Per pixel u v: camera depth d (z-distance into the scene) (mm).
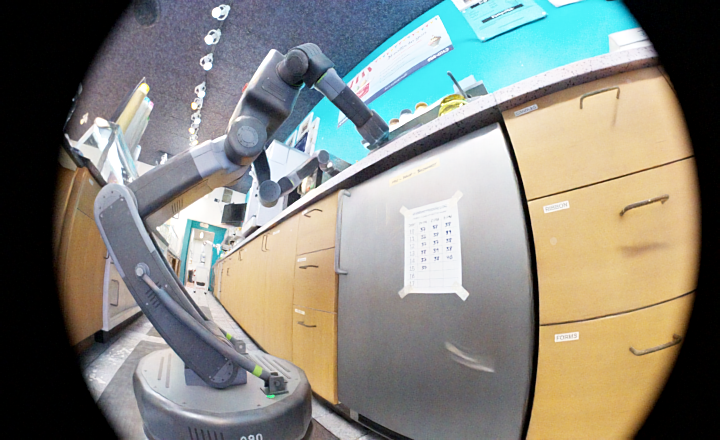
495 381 310
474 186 435
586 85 249
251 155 498
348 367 591
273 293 1115
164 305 255
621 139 201
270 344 1056
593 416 147
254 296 1406
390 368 486
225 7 1249
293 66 525
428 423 372
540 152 331
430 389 398
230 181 580
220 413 237
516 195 365
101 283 464
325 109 2756
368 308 585
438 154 520
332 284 719
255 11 1469
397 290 528
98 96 1197
